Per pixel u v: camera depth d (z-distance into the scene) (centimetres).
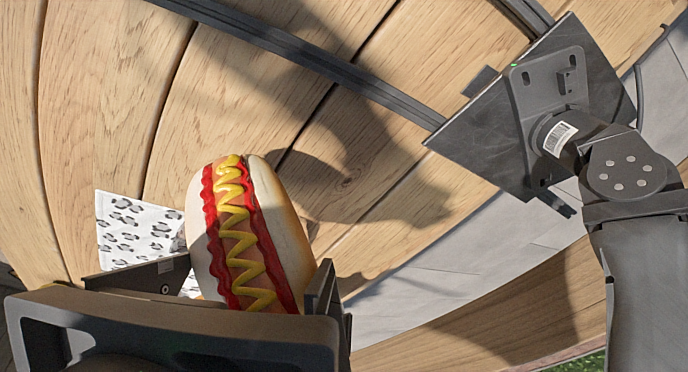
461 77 22.5
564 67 18.7
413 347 39.0
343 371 10.3
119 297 7.3
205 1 14.6
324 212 32.7
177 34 17.3
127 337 5.5
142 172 26.0
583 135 18.3
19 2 12.8
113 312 6.1
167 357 5.4
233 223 15.6
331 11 17.7
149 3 15.3
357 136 25.9
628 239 12.4
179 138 23.7
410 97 21.5
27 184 24.4
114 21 15.6
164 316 6.3
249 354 5.4
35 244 31.9
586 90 20.4
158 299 8.3
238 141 24.8
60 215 28.4
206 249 15.4
